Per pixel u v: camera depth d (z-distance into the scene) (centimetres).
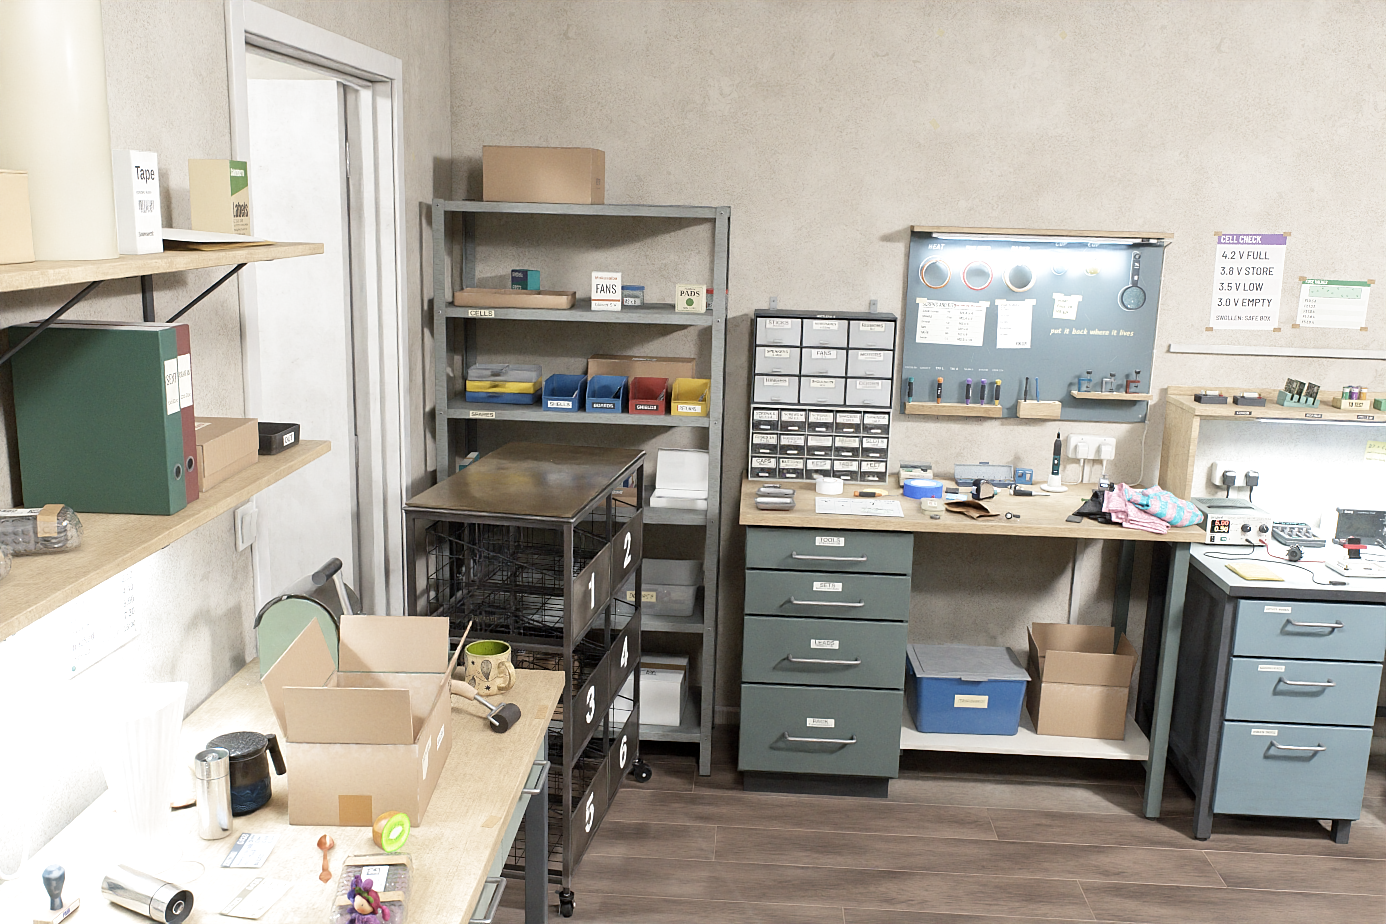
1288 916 316.4
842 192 385.5
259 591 246.0
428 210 365.3
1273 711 341.7
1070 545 405.0
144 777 161.9
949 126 379.6
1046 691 375.7
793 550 351.5
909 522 344.9
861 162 383.3
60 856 169.0
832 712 361.1
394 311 336.3
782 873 330.2
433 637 202.8
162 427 159.8
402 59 333.6
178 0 205.8
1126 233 373.3
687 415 363.6
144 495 161.9
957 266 386.5
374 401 340.6
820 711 361.2
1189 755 364.7
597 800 328.0
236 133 227.4
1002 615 411.3
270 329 336.9
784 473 391.8
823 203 386.5
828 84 379.0
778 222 388.5
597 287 361.2
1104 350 389.5
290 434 205.7
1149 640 402.0
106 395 159.2
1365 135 373.7
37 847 173.6
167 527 157.0
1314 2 366.7
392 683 202.6
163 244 169.9
